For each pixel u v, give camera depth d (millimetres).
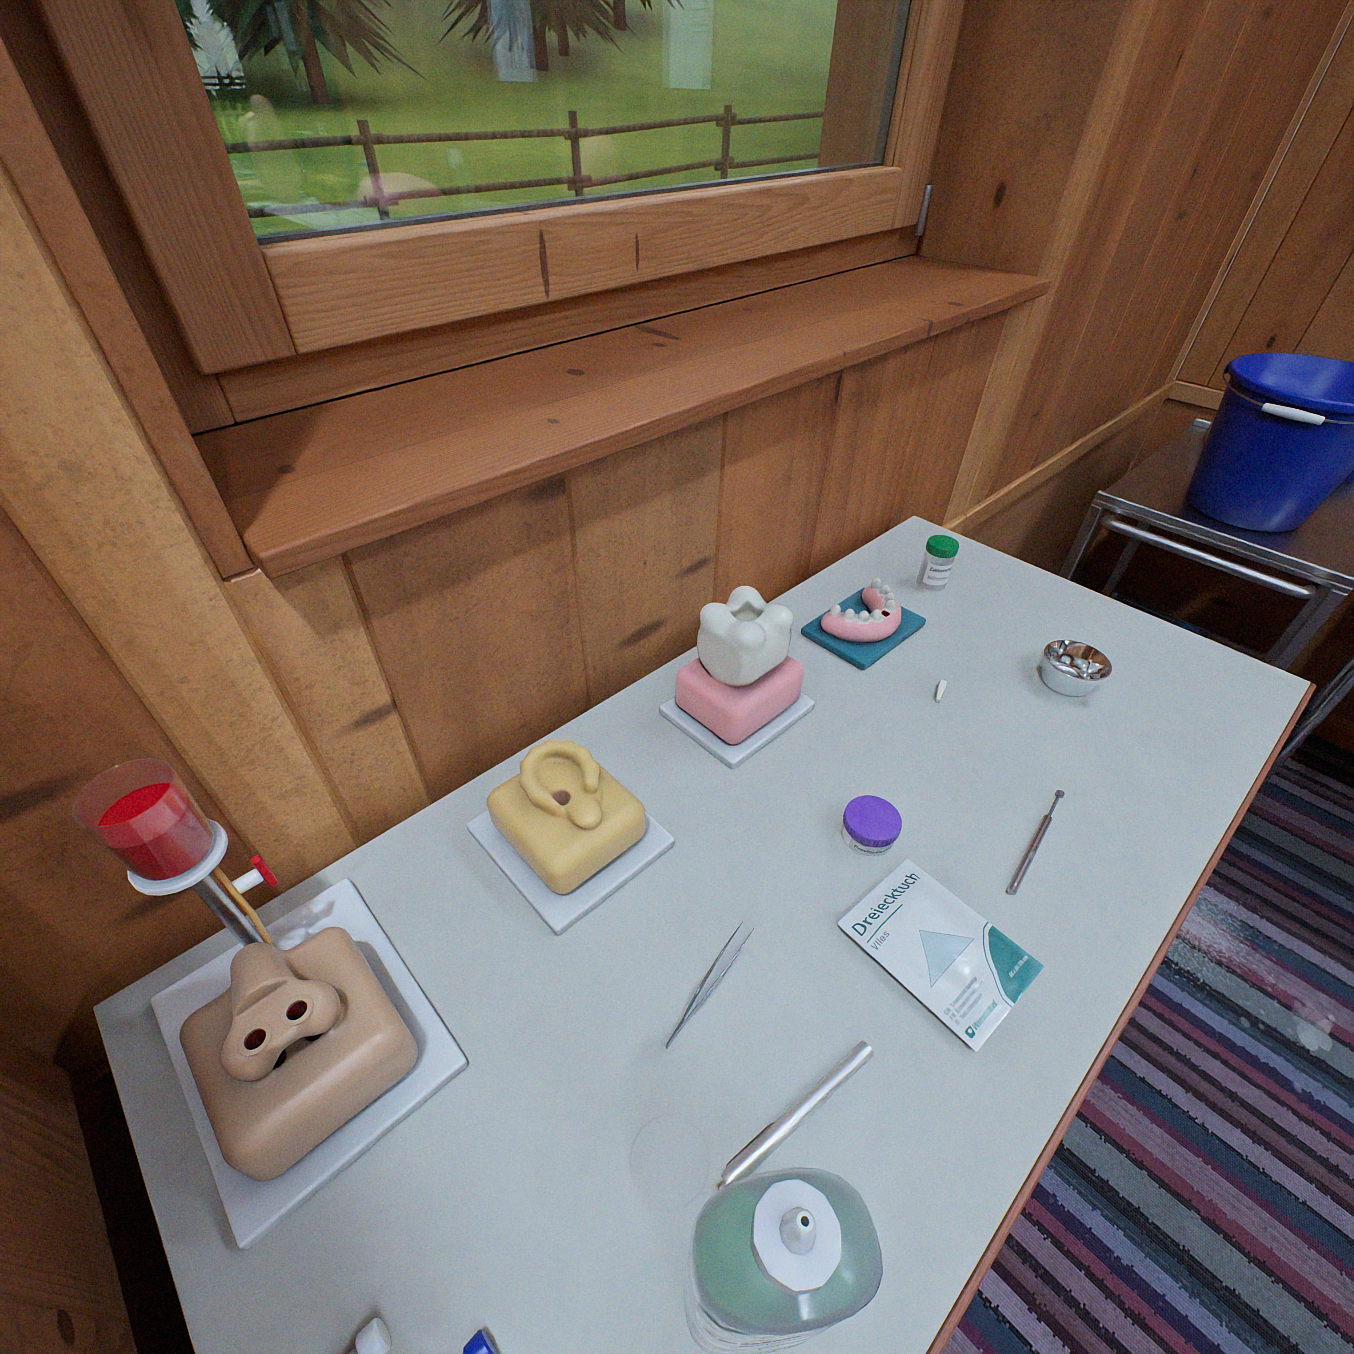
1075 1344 1008
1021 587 913
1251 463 1275
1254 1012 1362
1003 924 556
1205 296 1617
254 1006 407
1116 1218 1118
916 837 618
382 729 590
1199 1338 1014
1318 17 1224
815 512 900
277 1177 418
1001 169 961
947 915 540
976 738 709
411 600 545
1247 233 1582
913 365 882
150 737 459
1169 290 1419
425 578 543
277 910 562
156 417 375
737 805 644
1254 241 1579
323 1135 421
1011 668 791
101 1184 471
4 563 362
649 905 567
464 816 633
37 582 376
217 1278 393
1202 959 1443
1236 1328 1022
